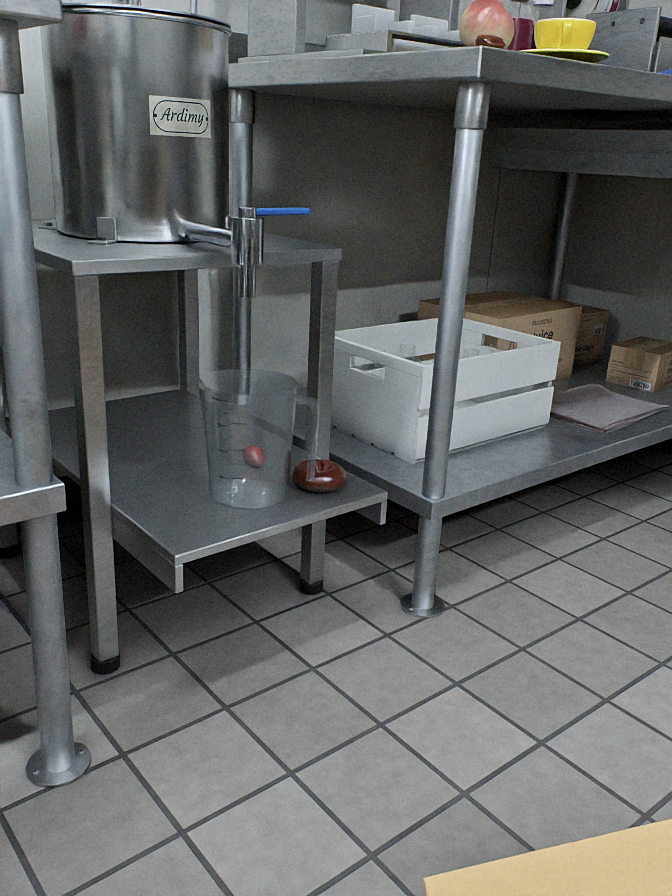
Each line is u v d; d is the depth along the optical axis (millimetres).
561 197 2318
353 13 1406
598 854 695
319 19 1730
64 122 1150
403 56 1177
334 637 1344
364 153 1911
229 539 1066
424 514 1363
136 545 1106
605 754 1116
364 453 1540
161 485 1220
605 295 2368
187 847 938
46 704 994
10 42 745
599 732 1157
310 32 1725
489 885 663
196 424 1486
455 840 965
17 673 1220
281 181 1790
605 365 2279
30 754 1065
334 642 1331
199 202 1205
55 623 961
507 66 1110
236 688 1209
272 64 1414
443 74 1126
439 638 1356
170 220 1185
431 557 1395
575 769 1086
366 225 1981
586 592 1523
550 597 1500
